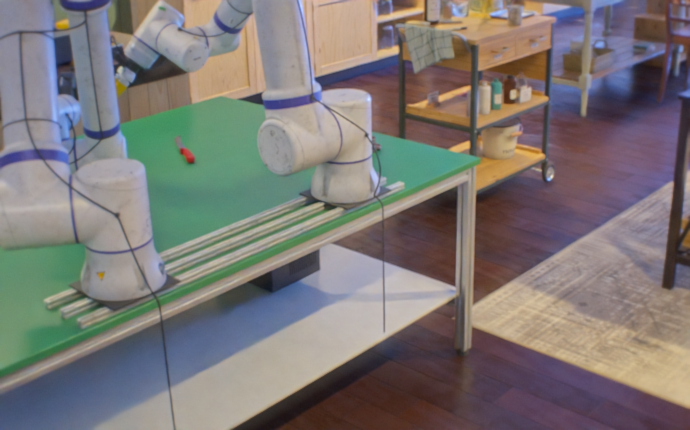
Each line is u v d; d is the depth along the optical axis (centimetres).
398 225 444.3
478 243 422.7
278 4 240.6
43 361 200.6
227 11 276.7
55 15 565.1
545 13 881.6
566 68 621.8
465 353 332.6
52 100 214.2
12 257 243.9
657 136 560.9
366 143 265.1
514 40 441.1
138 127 351.1
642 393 306.6
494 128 473.5
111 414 262.2
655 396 304.7
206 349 295.0
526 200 469.6
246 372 281.8
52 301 215.9
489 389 312.3
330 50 679.3
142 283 216.6
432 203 469.1
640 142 550.9
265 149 253.4
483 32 432.5
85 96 243.7
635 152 534.2
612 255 405.8
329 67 681.6
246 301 324.8
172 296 222.8
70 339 203.5
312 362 286.3
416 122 599.0
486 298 372.4
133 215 210.3
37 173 206.1
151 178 298.0
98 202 206.8
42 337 203.9
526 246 418.2
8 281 230.5
